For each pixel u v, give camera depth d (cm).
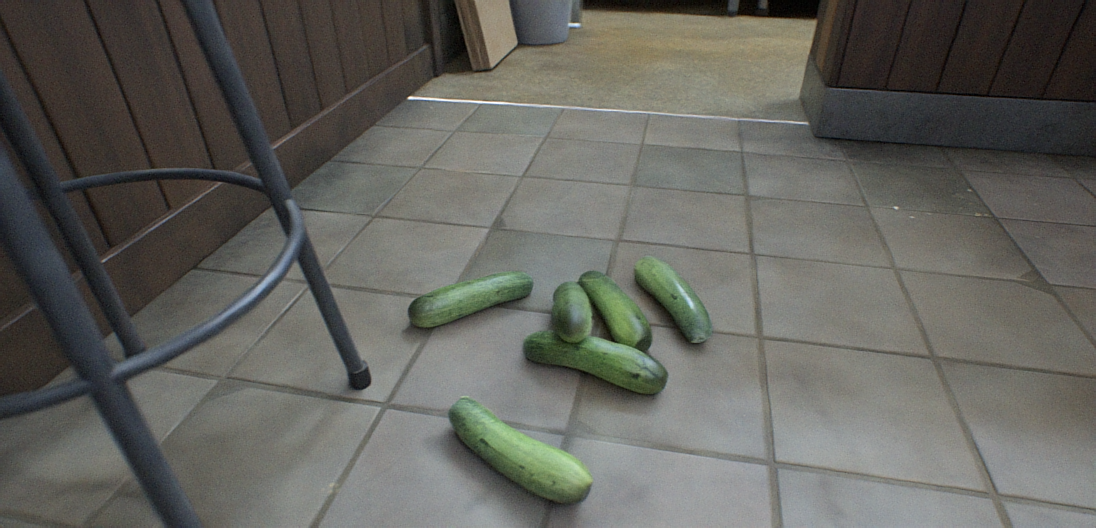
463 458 61.6
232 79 47.6
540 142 129.9
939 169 118.3
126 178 59.8
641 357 67.3
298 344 76.1
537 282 87.1
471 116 143.3
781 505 56.9
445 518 55.9
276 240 97.0
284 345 75.9
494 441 58.6
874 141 130.1
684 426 64.9
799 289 85.3
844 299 83.4
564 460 55.4
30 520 56.0
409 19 152.4
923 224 100.3
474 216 103.1
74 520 55.8
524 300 83.6
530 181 114.1
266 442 63.3
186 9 44.2
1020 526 54.8
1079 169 118.0
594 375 71.4
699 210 104.6
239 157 98.9
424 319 76.3
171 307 82.5
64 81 69.4
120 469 60.4
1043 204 106.3
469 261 92.0
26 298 68.0
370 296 84.4
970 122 123.7
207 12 44.7
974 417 65.6
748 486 58.5
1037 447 62.1
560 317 66.7
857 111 127.0
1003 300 82.9
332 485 59.0
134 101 78.6
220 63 46.7
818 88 132.5
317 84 117.7
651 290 81.7
